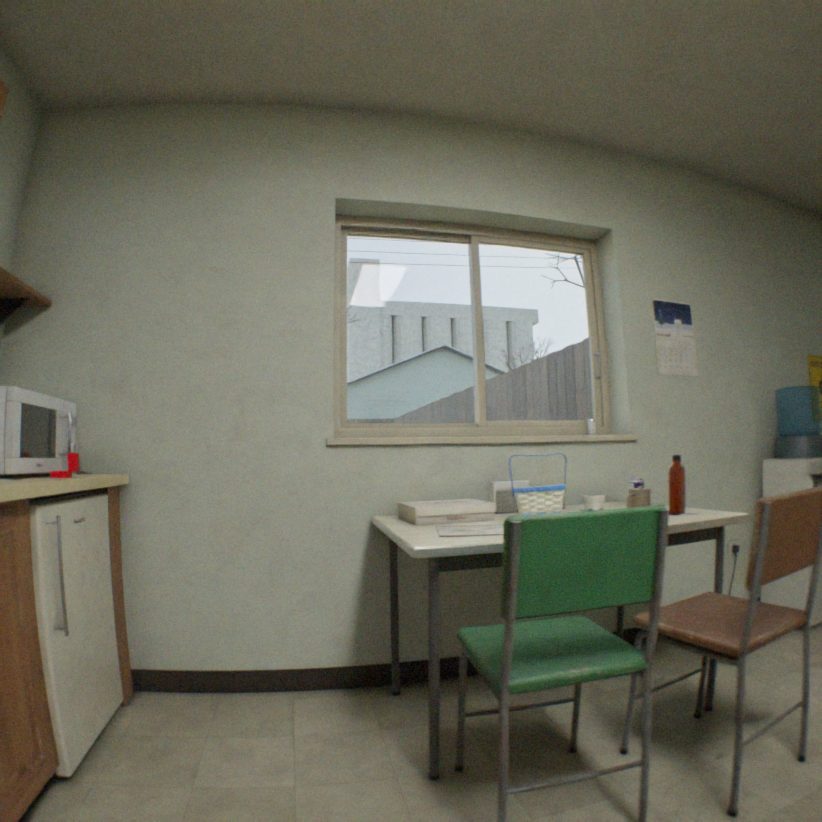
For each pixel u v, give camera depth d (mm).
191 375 1959
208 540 1924
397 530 1611
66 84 1735
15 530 1055
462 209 2260
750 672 1758
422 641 2060
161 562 1879
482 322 2403
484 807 1168
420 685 2004
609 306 2475
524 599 1018
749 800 995
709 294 2511
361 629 2015
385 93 2076
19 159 1757
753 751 1214
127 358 1911
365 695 1913
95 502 1568
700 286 2501
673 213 2508
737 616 1247
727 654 1071
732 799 965
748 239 2625
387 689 1970
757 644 1059
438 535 1490
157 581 1869
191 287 1983
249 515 1965
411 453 2112
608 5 1476
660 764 1261
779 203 2732
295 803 1190
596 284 2540
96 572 1532
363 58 1838
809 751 1128
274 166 2088
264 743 1509
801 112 1864
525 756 1413
